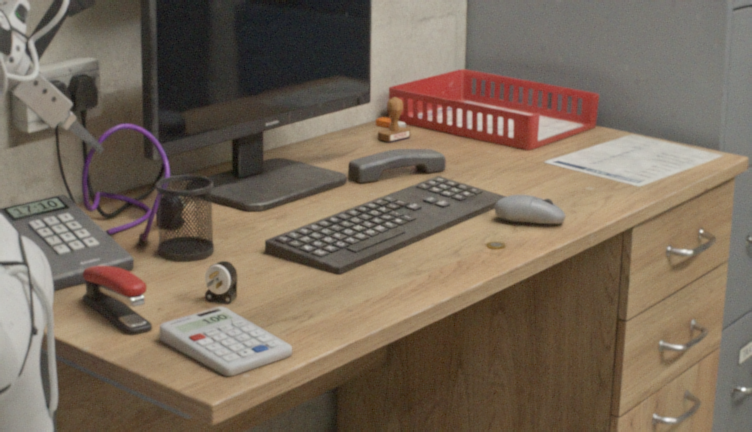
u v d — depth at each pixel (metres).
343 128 2.680
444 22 2.877
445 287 1.849
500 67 2.902
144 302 1.675
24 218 1.919
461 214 2.123
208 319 1.673
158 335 1.672
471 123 2.708
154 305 1.767
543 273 2.376
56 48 2.095
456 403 2.565
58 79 2.051
